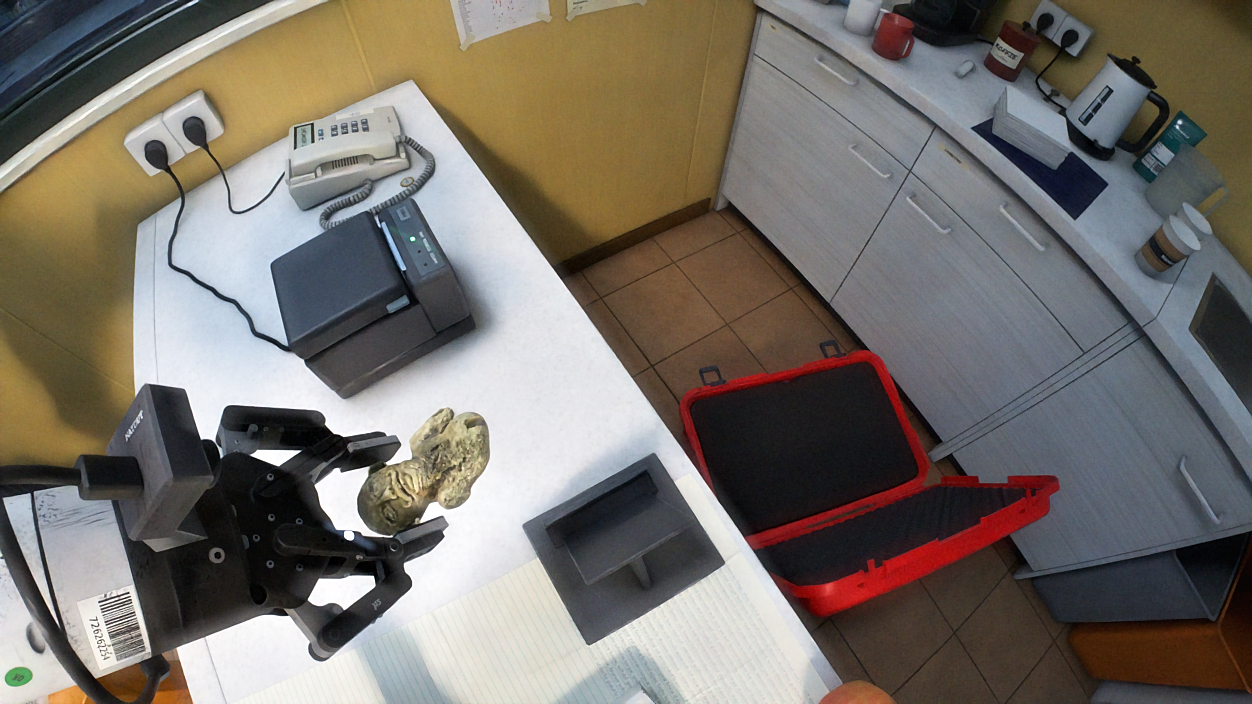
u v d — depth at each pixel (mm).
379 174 713
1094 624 1083
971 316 1072
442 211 688
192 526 143
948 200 976
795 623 451
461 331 581
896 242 1189
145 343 605
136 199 695
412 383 569
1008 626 1194
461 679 432
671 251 1794
